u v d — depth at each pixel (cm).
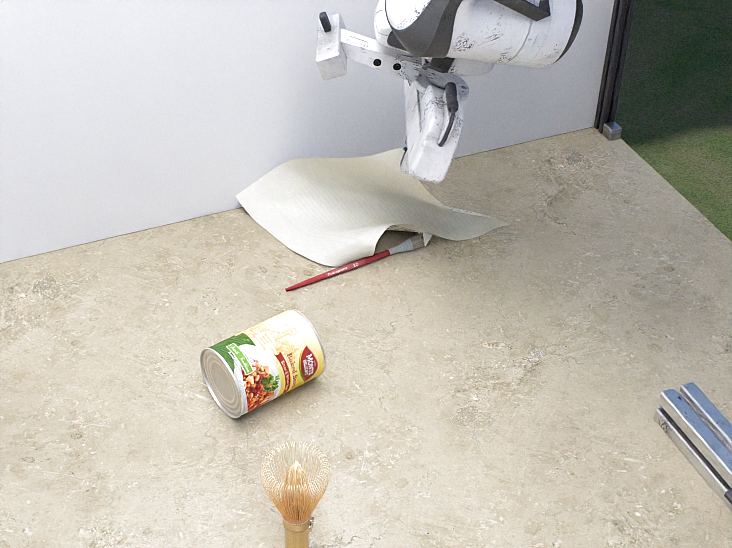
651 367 126.9
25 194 134.0
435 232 143.9
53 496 111.5
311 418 120.1
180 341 128.5
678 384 125.0
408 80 123.0
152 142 136.7
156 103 133.9
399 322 131.7
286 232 143.7
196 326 130.4
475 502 112.1
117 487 112.5
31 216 136.0
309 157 140.9
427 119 117.9
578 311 133.8
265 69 137.0
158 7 126.9
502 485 113.8
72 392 122.2
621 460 116.6
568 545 108.4
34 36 123.2
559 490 113.5
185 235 143.0
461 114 118.5
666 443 118.4
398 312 133.0
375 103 146.4
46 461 114.8
